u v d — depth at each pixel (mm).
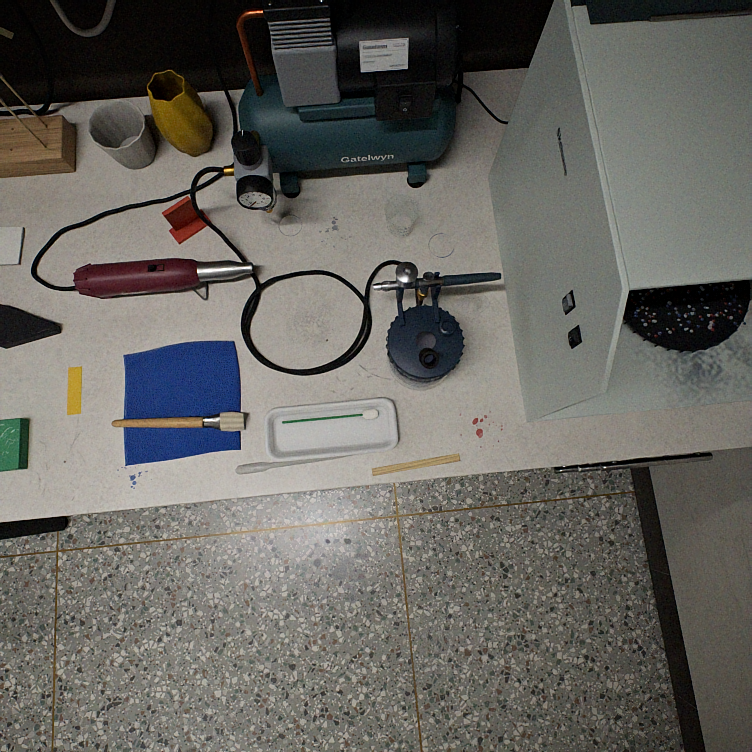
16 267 718
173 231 726
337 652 1323
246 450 672
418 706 1301
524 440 679
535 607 1351
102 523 1379
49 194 741
